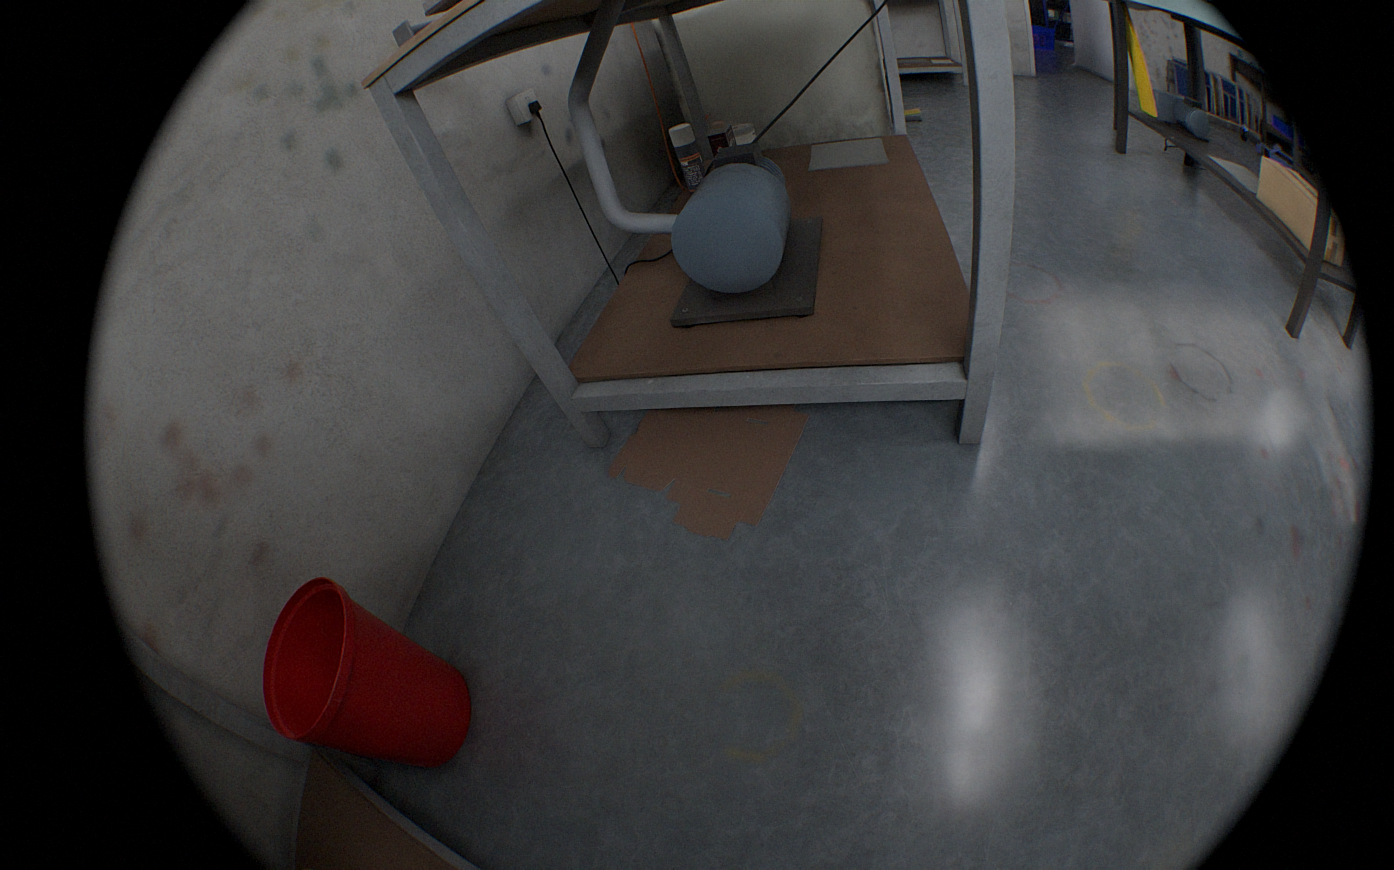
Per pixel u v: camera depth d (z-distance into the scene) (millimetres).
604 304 1363
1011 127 357
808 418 861
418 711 511
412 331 829
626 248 1611
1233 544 441
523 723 599
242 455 477
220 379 435
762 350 769
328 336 640
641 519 808
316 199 568
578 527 832
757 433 867
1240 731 261
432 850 347
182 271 332
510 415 1122
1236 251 827
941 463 722
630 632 671
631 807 490
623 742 557
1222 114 1595
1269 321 640
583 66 607
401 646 548
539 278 1216
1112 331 790
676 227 738
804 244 914
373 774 542
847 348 720
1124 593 488
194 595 349
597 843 458
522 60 1024
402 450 810
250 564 471
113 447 218
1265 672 288
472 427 999
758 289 817
